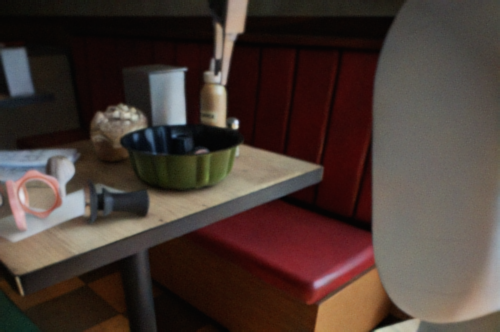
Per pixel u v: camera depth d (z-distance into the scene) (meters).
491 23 0.190
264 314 1.302
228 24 0.665
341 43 1.182
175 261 1.588
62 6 2.435
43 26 2.699
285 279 1.116
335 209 1.404
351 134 1.275
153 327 1.148
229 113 1.619
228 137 0.875
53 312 1.739
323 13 1.309
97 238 0.635
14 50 1.679
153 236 0.669
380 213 0.272
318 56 1.272
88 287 1.896
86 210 0.643
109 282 1.931
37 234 0.648
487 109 0.199
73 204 0.747
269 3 1.435
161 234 0.678
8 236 0.641
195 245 1.444
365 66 1.178
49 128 2.663
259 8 1.471
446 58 0.206
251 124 1.561
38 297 1.831
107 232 0.652
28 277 0.551
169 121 1.067
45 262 0.575
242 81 1.520
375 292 1.363
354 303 1.277
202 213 0.722
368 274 1.256
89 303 1.792
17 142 2.315
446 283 0.238
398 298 0.274
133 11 1.982
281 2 1.400
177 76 1.027
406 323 0.634
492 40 0.191
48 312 1.739
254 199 0.803
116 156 0.938
